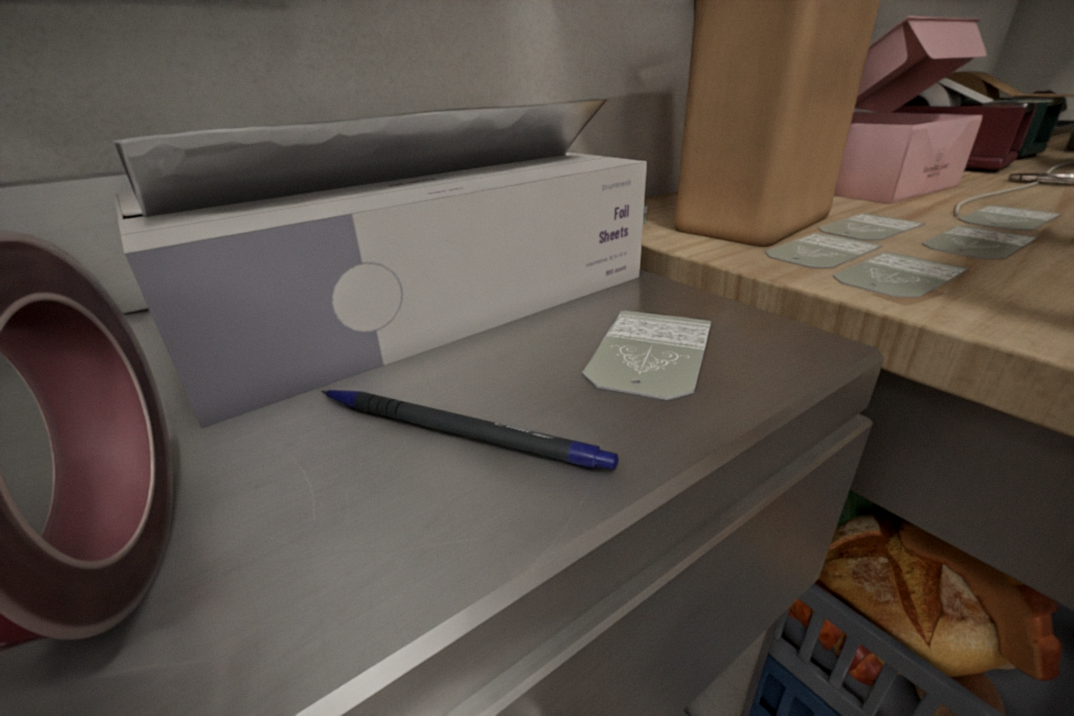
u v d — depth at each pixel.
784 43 0.360
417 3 0.413
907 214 0.500
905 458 0.355
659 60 0.578
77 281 0.150
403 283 0.261
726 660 0.276
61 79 0.314
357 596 0.149
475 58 0.456
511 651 0.159
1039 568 0.310
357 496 0.185
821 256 0.395
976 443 0.317
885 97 0.641
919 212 0.505
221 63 0.355
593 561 0.168
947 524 0.346
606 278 0.354
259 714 0.122
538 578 0.155
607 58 0.537
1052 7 1.036
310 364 0.247
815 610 0.560
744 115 0.398
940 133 0.537
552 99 0.517
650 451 0.201
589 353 0.274
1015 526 0.314
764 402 0.228
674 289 0.351
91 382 0.166
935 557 0.590
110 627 0.143
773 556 0.255
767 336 0.284
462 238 0.273
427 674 0.139
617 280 0.362
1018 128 0.681
